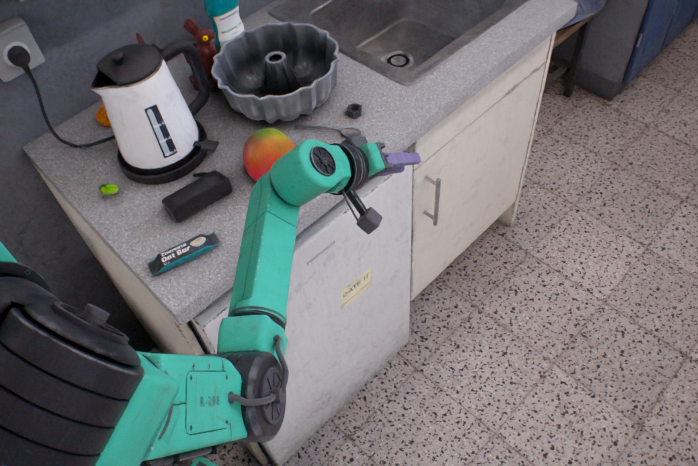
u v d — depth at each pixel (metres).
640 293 1.929
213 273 0.981
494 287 1.986
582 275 1.990
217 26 1.322
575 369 1.780
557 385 1.752
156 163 1.094
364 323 1.506
